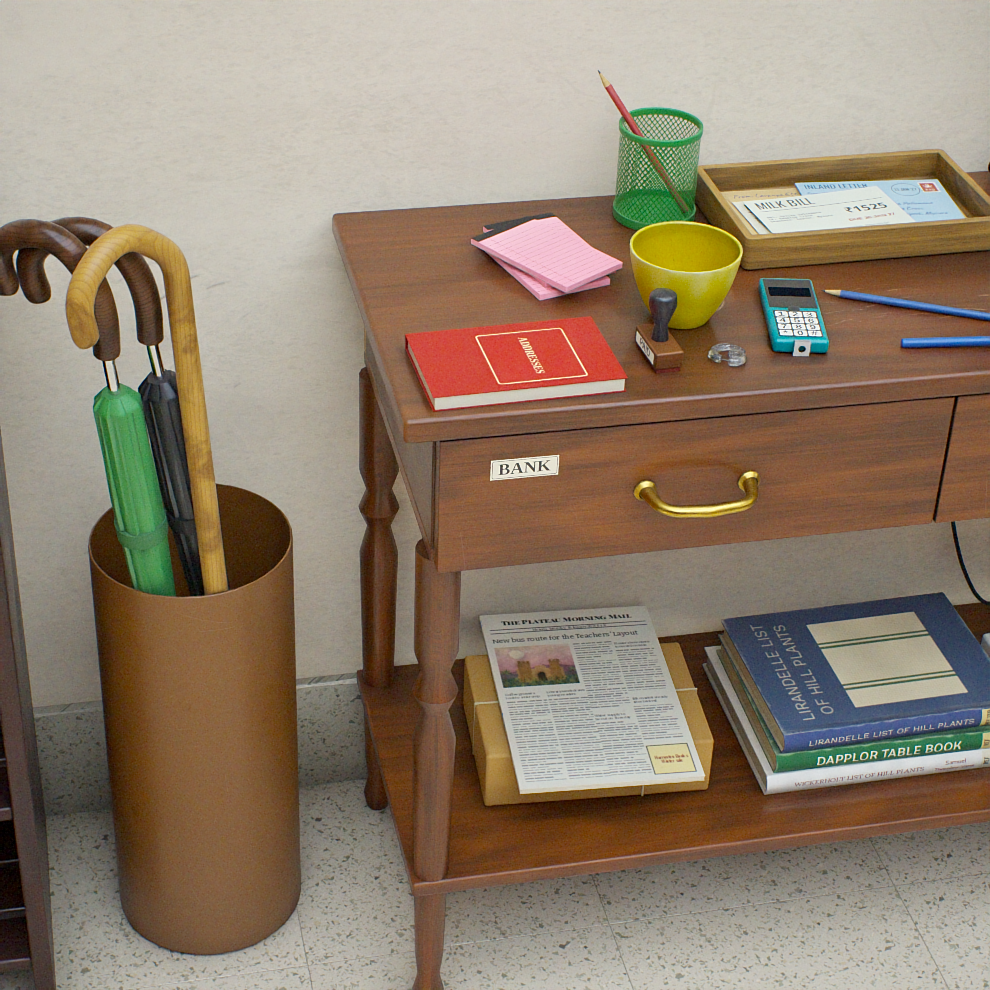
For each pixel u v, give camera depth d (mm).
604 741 2142
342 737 2431
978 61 2127
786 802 2186
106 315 1753
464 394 1739
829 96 2113
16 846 2248
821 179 2118
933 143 2170
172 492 1924
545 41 2013
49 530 2202
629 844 2125
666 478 1824
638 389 1782
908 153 2126
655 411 1774
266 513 2115
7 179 1974
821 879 2360
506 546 1828
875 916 2314
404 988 2202
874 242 1986
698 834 2141
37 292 1786
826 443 1840
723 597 2453
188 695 2029
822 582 2473
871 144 2155
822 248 1976
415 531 2304
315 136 2017
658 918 2300
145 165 1996
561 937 2272
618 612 2327
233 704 2050
